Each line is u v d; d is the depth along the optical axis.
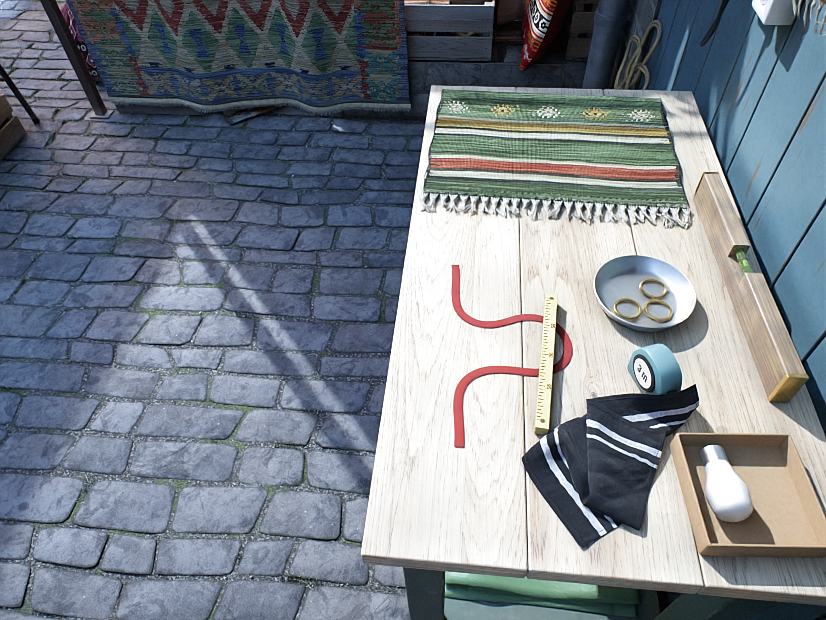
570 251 0.935
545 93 1.239
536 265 0.917
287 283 1.984
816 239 0.813
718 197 0.925
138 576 1.397
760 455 0.701
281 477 1.539
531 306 0.864
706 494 0.650
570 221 0.980
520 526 0.658
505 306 0.866
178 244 2.130
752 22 1.039
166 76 2.520
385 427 0.743
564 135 1.124
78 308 1.944
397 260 2.040
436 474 0.701
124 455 1.591
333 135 2.539
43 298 1.975
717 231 0.909
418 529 0.659
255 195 2.292
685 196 1.013
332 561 1.397
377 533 0.658
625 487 0.674
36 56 3.089
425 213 1.004
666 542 0.642
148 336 1.854
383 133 2.540
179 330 1.866
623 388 0.770
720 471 0.652
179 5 2.245
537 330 0.835
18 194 2.339
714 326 0.831
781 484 0.677
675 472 0.694
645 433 0.719
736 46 1.099
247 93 2.547
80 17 2.358
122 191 2.332
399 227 2.153
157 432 1.635
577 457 0.695
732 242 0.860
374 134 2.539
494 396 0.768
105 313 1.922
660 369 0.709
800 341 0.838
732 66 1.112
